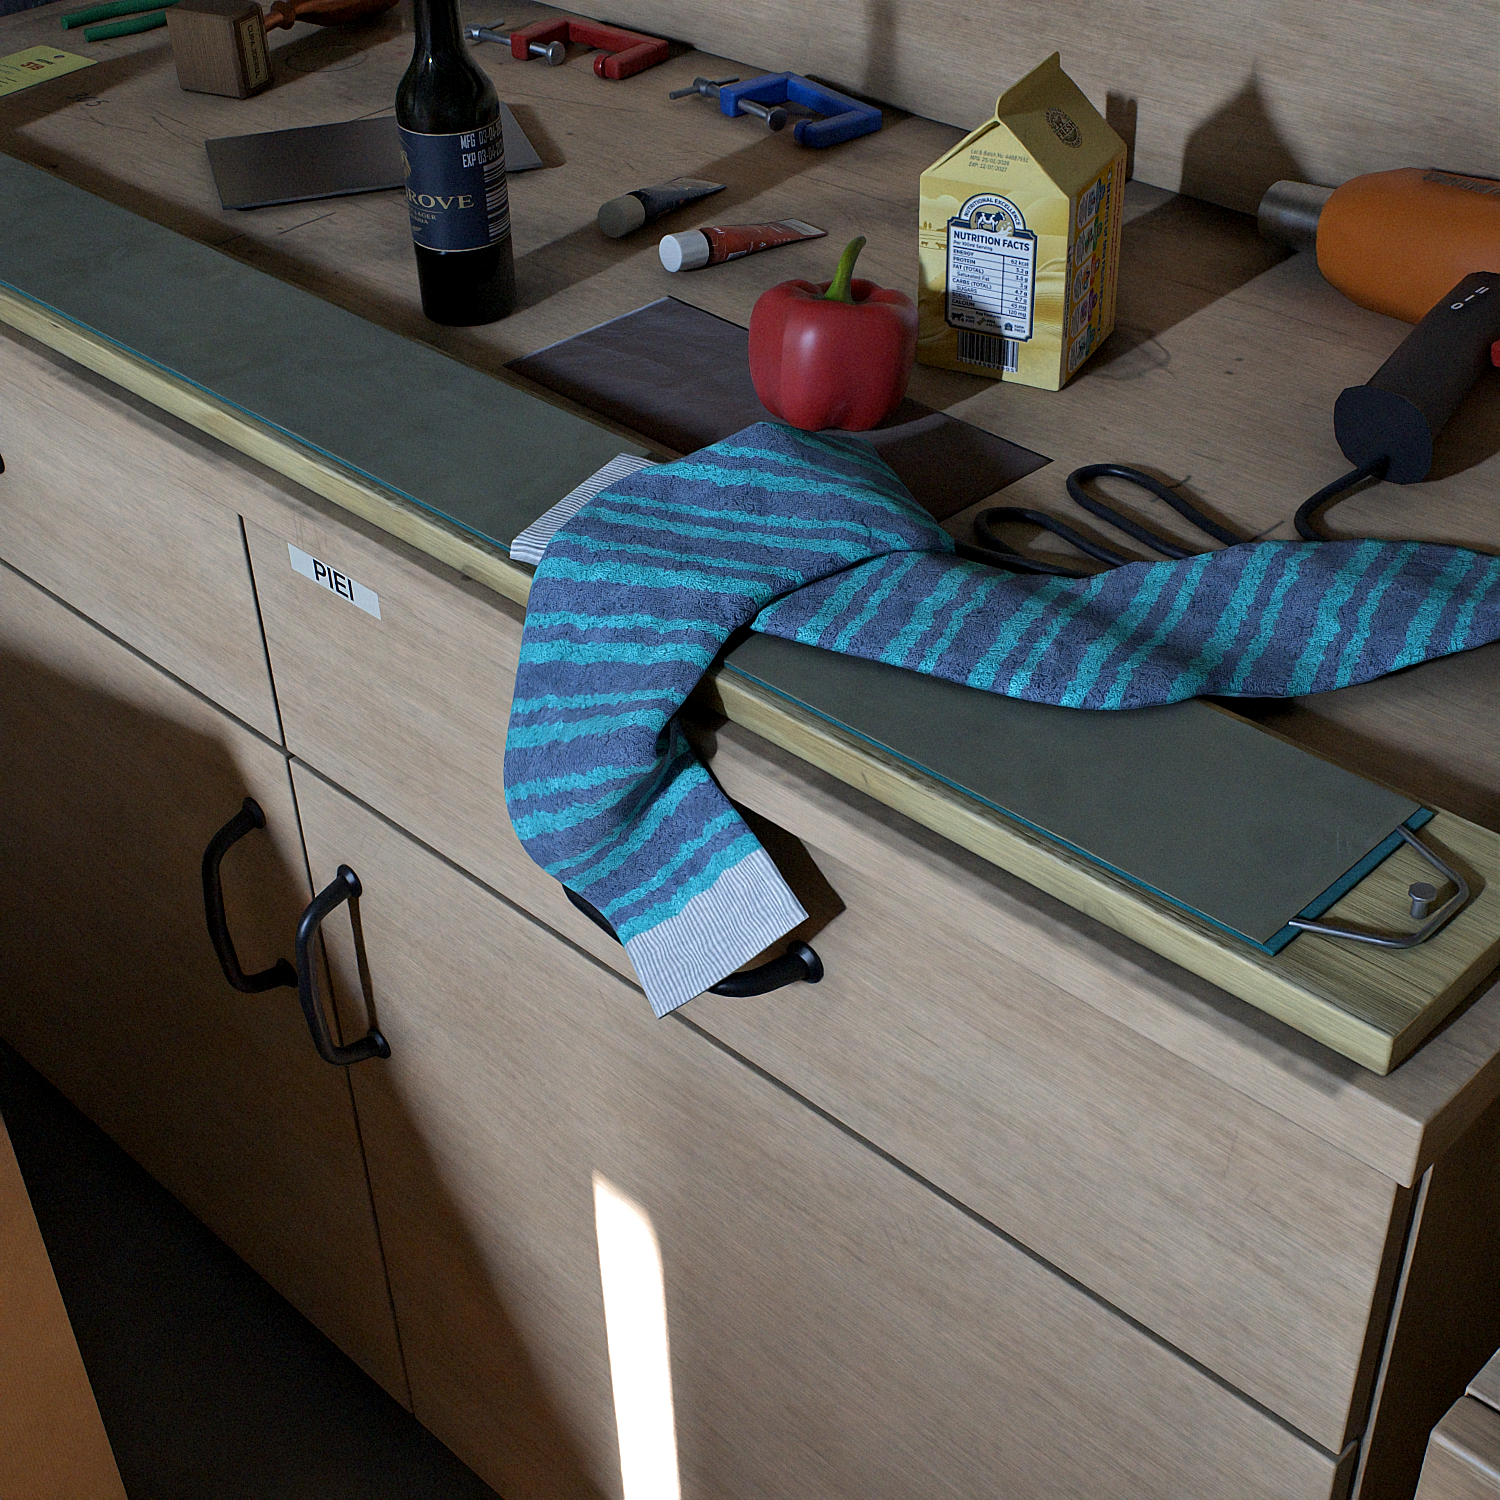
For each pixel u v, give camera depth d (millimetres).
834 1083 968
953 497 1021
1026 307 1087
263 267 1263
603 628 899
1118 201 1110
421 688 1078
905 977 892
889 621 881
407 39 1592
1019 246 1070
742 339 1166
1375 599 898
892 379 1045
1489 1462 588
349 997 1318
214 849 1278
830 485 940
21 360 1191
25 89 1527
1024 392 1107
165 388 1105
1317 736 859
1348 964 724
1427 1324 831
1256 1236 805
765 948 900
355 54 1568
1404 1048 707
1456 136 1167
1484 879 758
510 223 1181
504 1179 1274
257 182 1349
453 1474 1645
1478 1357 915
